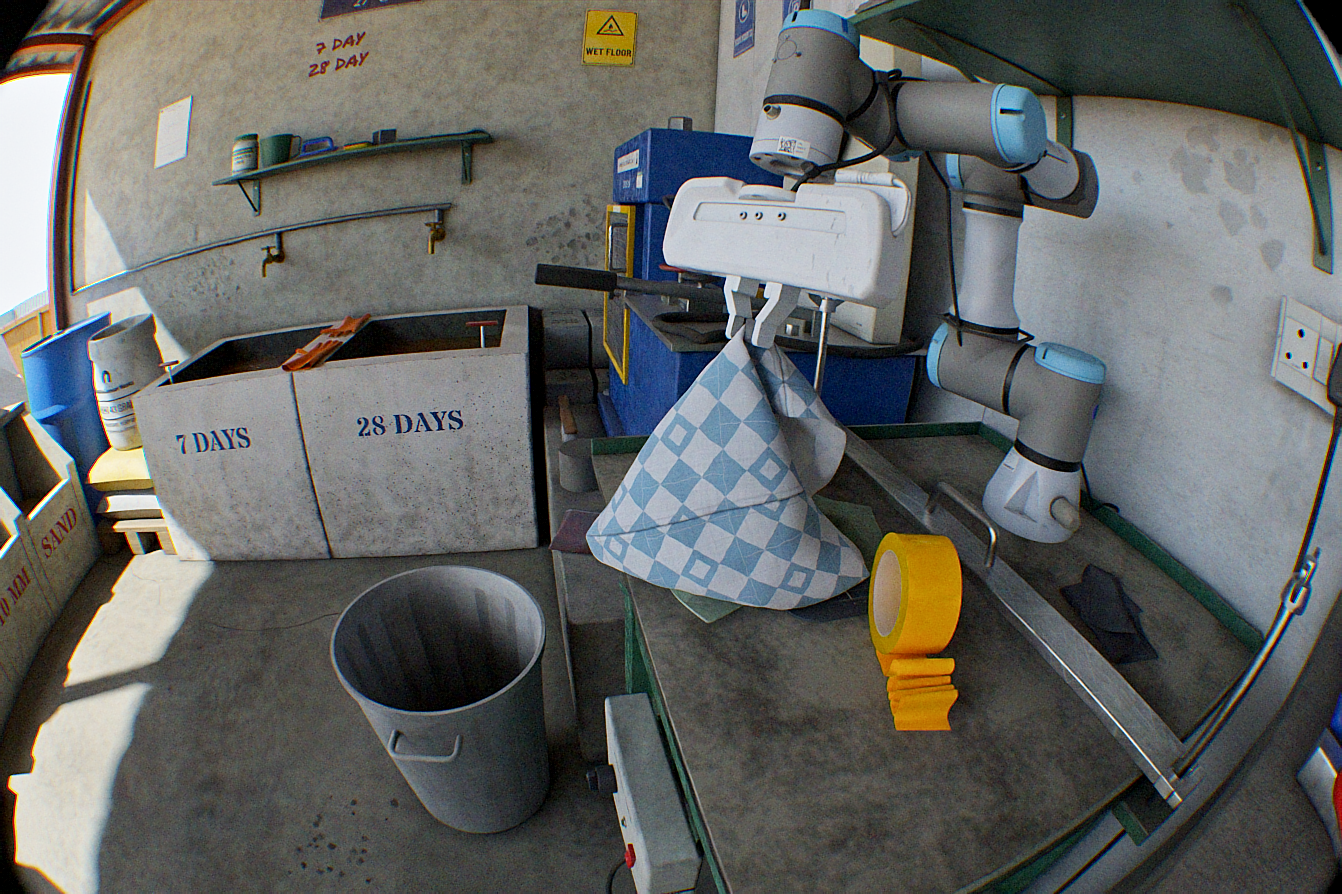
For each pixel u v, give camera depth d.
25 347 2.469
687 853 0.456
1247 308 0.353
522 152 1.871
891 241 0.321
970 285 0.573
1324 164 0.154
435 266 1.980
